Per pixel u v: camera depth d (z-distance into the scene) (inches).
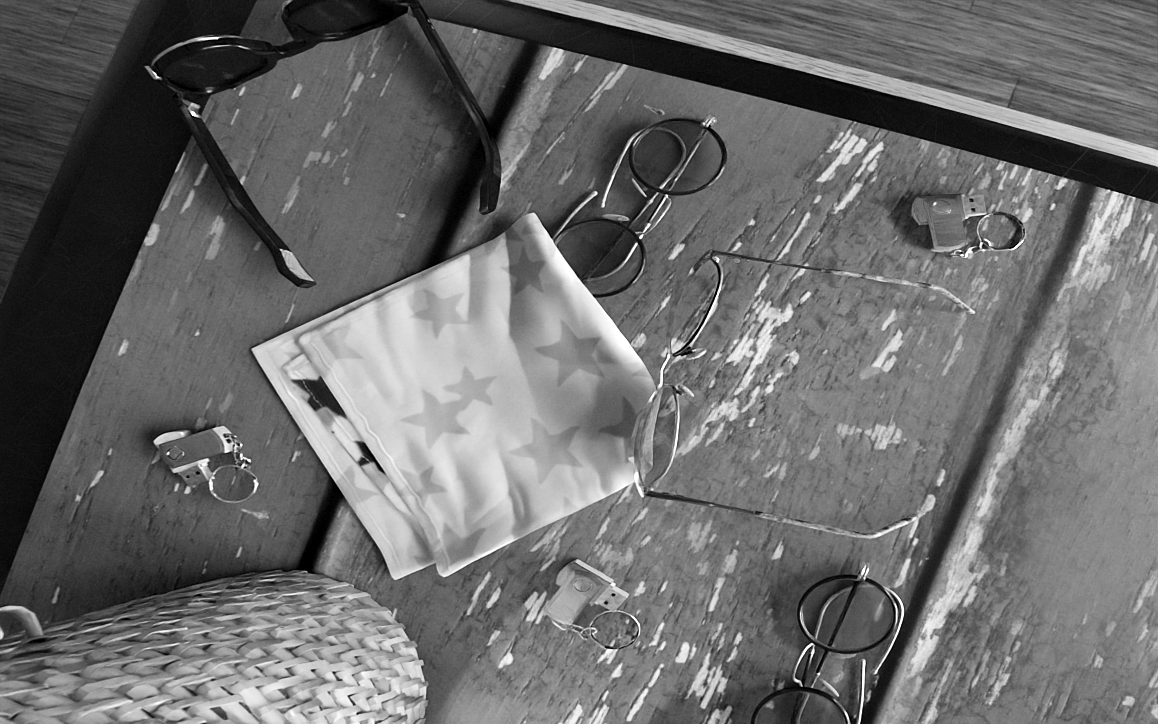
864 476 12.61
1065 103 39.06
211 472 12.47
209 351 12.62
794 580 12.51
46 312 12.67
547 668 12.40
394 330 12.49
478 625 12.43
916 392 12.68
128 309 12.64
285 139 12.82
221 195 12.76
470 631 12.42
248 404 12.58
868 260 12.79
